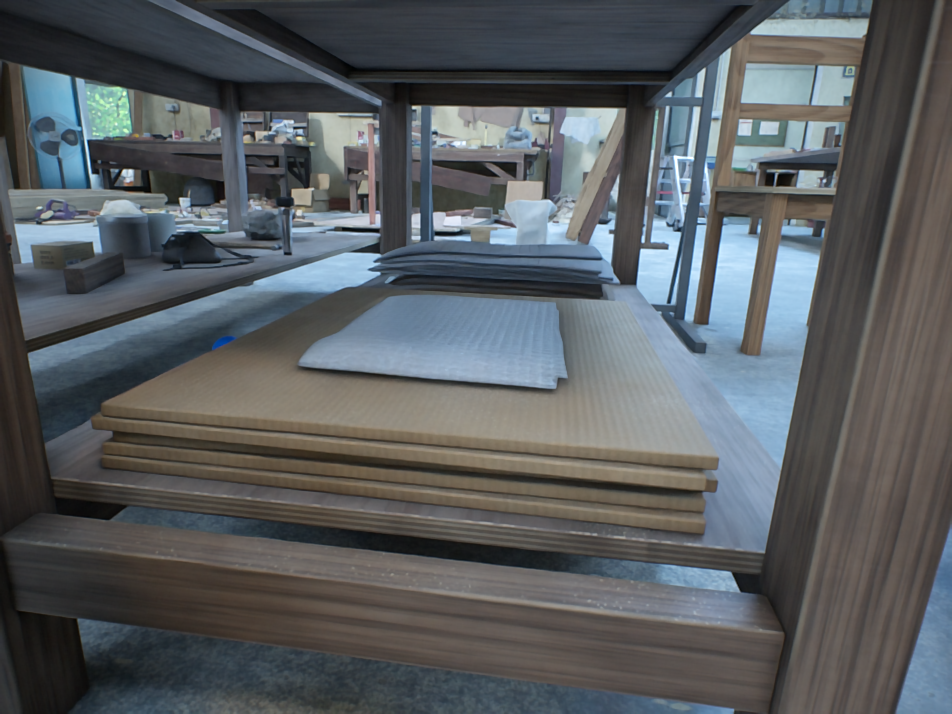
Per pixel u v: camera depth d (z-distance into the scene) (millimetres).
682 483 395
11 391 411
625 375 562
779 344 1722
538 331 676
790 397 1279
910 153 257
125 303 970
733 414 623
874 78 286
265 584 384
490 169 7365
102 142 7719
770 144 10396
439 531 416
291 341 644
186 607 399
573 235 4759
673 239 5209
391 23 760
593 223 4429
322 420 436
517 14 703
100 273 1111
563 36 800
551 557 704
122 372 1310
